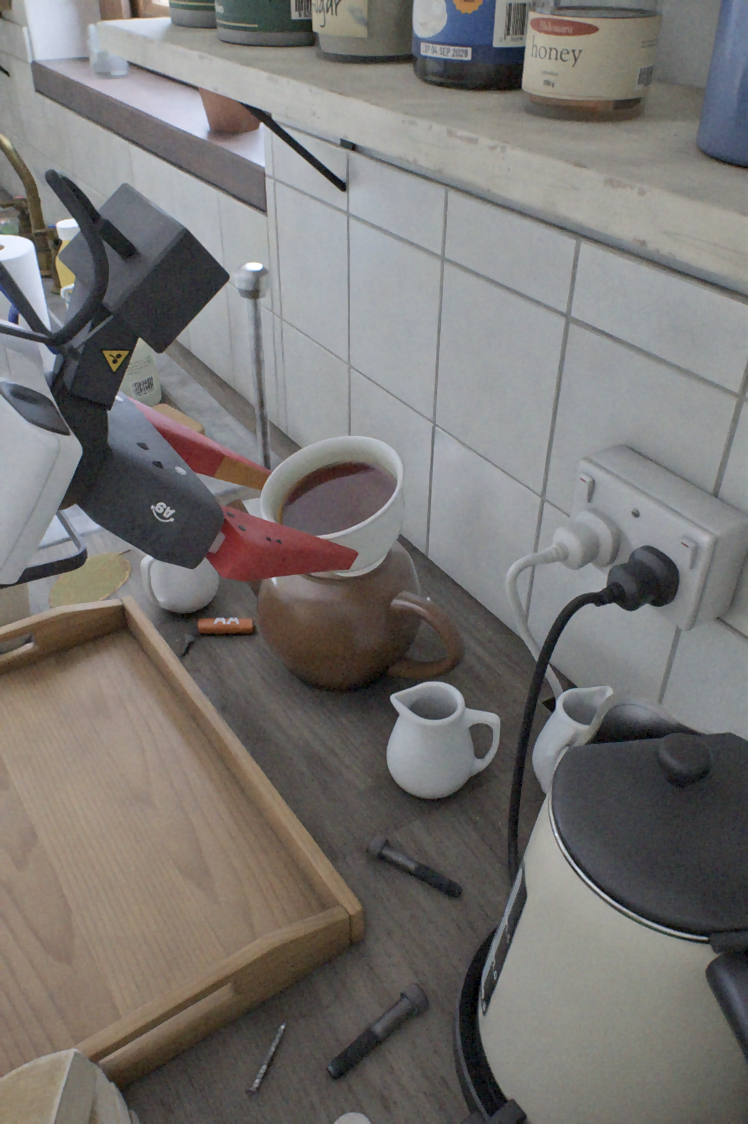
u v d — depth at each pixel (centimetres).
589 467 61.6
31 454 32.9
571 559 60.8
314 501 55.9
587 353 64.4
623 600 57.5
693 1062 40.1
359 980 56.8
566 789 41.2
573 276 63.4
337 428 101.4
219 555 42.7
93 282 36.1
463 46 48.2
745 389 54.3
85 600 87.0
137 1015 49.8
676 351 57.6
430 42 49.2
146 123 122.2
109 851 63.2
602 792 40.7
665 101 47.4
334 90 49.4
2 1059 51.9
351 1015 55.0
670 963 37.3
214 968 52.1
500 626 84.5
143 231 38.2
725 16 34.3
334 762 71.0
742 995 35.1
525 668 79.9
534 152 37.8
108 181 142.7
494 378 74.4
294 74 53.7
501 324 71.5
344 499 55.3
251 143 107.5
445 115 43.9
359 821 66.5
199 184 113.0
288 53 60.9
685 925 36.1
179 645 82.0
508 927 46.1
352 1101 51.1
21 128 177.8
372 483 55.7
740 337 53.3
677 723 45.9
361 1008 55.3
